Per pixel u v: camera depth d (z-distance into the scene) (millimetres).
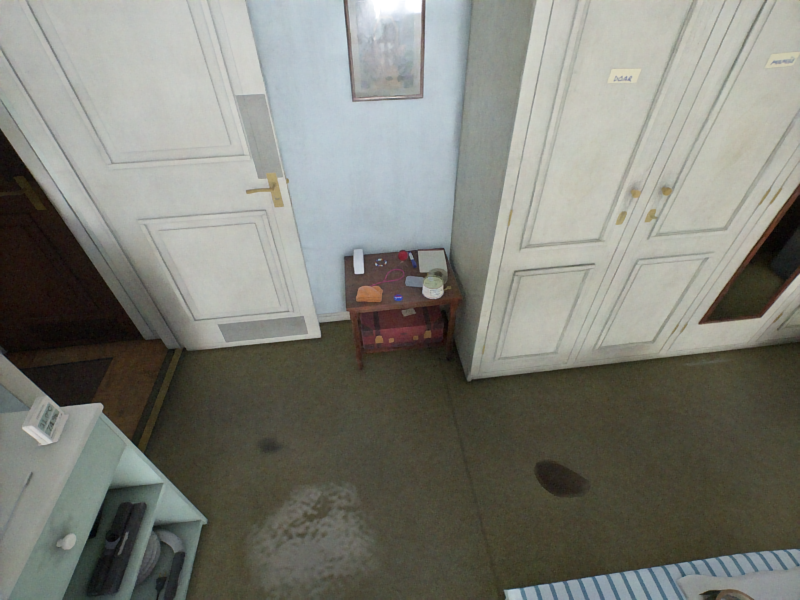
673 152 1356
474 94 1581
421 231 2184
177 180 1679
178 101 1474
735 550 1558
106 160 1581
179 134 1551
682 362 2253
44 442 977
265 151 1643
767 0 1071
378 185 1968
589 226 1524
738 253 1729
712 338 2149
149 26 1315
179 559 1492
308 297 2211
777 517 1643
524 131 1243
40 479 924
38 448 982
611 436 1926
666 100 1231
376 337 2155
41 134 1535
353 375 2232
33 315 2248
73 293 2172
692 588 763
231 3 1306
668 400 2070
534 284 1700
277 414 2055
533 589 769
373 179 1944
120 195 1693
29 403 1261
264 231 1896
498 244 1533
